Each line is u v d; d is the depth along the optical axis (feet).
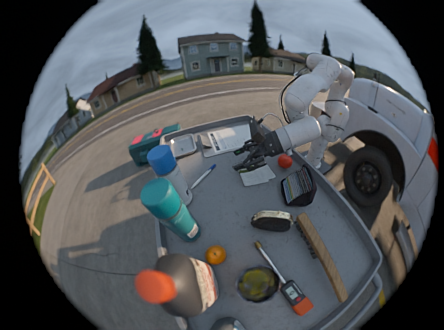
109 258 2.406
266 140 1.189
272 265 0.759
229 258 0.879
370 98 2.235
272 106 10.999
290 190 1.190
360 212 3.004
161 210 0.602
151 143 5.430
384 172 1.939
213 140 2.143
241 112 10.028
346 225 0.876
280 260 0.813
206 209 1.243
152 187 0.648
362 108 2.269
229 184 1.459
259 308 0.526
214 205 1.272
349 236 0.780
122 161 6.575
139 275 0.240
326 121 1.606
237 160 1.747
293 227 1.012
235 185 1.442
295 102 0.933
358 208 3.150
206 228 1.093
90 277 1.386
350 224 0.862
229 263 0.847
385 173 1.907
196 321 0.439
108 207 4.062
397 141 1.283
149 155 0.883
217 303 0.585
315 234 0.799
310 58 1.021
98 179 5.496
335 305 0.316
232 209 1.225
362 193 3.088
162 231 0.998
